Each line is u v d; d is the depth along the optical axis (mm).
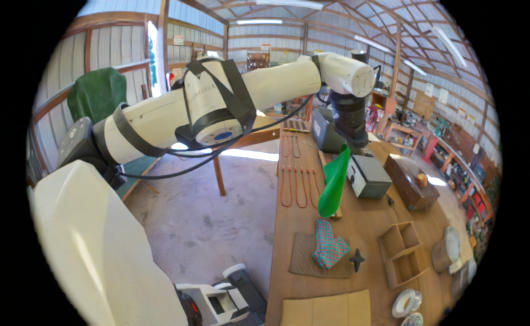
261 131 1560
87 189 67
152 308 64
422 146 3212
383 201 650
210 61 173
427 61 1910
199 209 1575
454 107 1525
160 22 1296
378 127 3021
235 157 2457
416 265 276
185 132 186
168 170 2098
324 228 538
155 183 1837
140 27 1066
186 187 1838
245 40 4225
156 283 110
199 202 1658
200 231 1348
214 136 191
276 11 3376
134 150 163
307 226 563
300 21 3457
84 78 397
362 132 321
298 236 522
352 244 476
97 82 574
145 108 157
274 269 419
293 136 1232
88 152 103
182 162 2288
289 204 659
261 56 4501
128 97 1497
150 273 112
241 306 409
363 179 633
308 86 216
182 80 188
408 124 2656
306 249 475
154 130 166
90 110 584
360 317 217
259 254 1204
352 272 378
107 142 129
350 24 3163
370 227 530
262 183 1985
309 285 364
